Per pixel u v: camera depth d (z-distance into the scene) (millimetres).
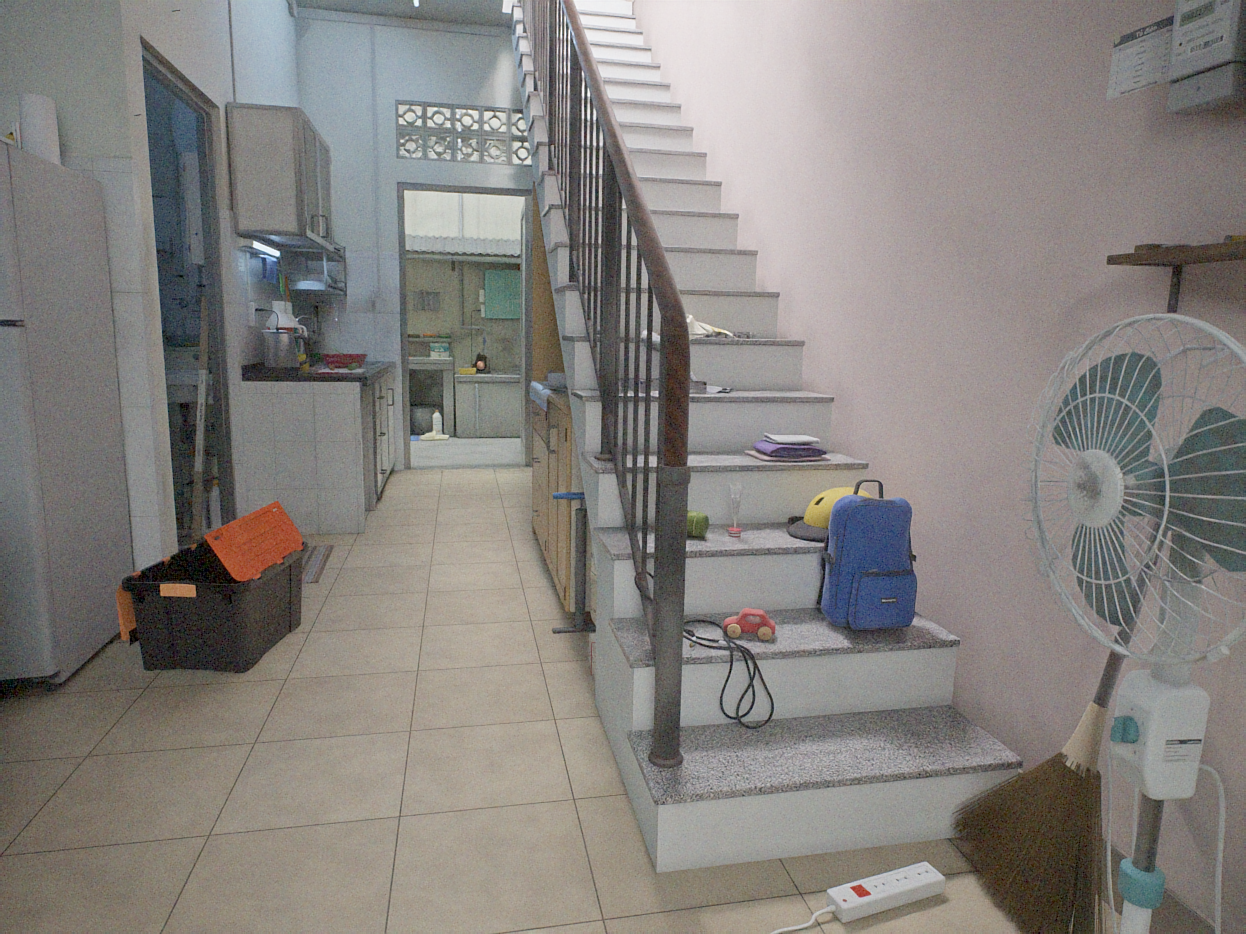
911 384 2258
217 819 1791
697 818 1641
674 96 4693
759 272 3390
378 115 5774
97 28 2639
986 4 1918
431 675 2555
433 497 5236
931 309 2158
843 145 2637
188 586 2438
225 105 3865
